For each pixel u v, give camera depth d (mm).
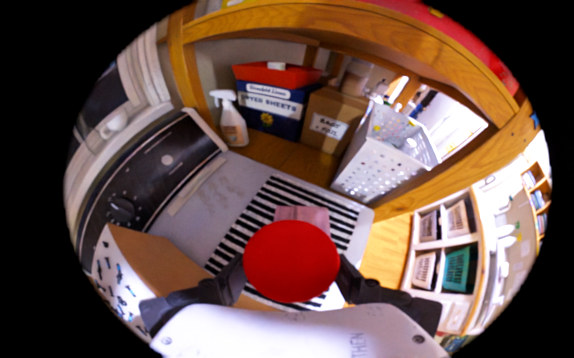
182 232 249
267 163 508
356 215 358
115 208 133
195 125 303
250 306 170
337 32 87
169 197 270
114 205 131
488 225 509
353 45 380
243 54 397
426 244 992
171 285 101
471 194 732
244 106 491
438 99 1362
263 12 63
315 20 74
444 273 657
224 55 329
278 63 342
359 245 317
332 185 476
